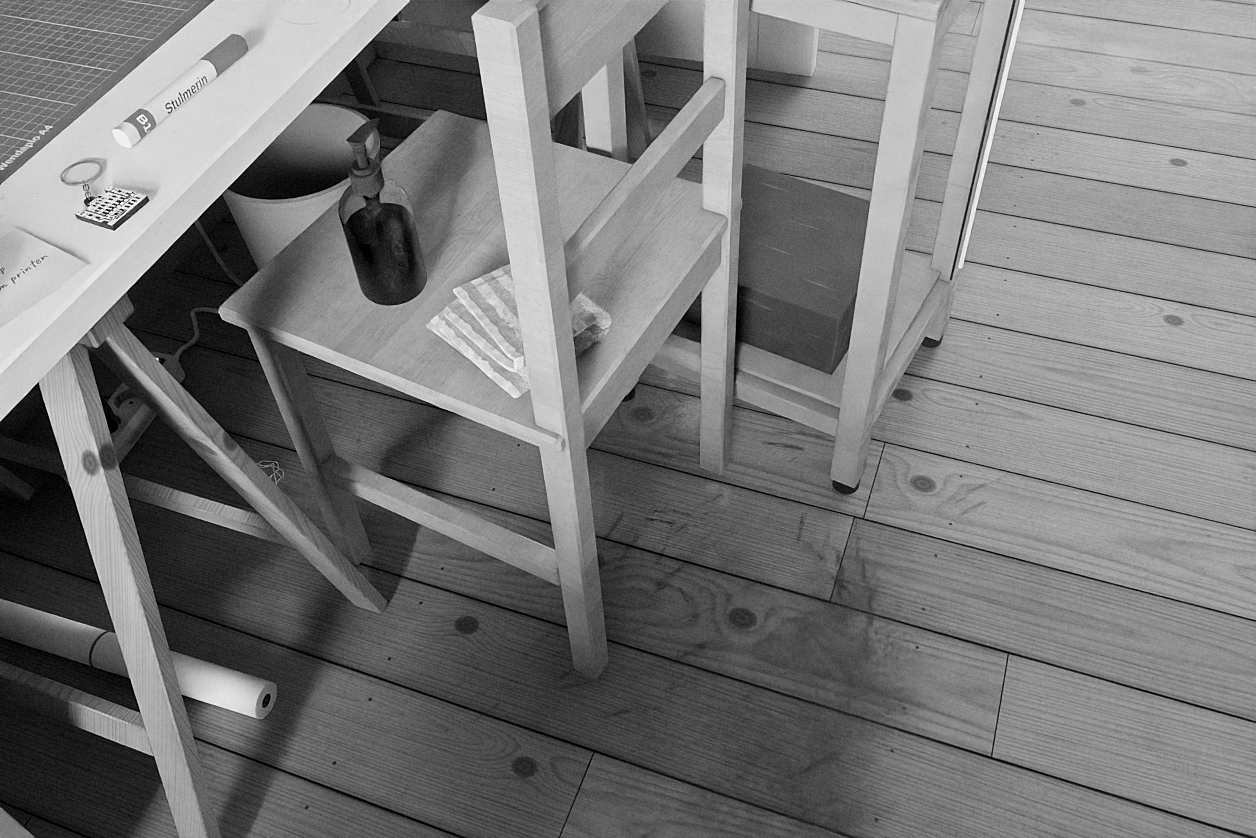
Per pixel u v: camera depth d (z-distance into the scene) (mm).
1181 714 1279
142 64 907
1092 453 1539
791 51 2153
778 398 1448
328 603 1427
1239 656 1325
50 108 863
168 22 946
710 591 1415
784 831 1208
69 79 891
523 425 1016
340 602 1427
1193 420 1571
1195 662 1322
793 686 1323
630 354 1085
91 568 1478
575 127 1655
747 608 1397
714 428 1472
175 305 1823
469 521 1244
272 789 1263
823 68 2217
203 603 1434
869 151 2027
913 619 1377
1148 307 1727
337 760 1283
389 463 1579
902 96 1057
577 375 1055
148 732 1062
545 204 826
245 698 1296
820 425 1440
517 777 1261
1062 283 1771
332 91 2197
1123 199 1905
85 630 1364
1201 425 1565
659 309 1116
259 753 1293
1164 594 1386
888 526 1471
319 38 923
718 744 1278
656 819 1223
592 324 1059
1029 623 1366
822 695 1313
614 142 1303
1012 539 1450
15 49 926
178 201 790
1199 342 1672
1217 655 1327
